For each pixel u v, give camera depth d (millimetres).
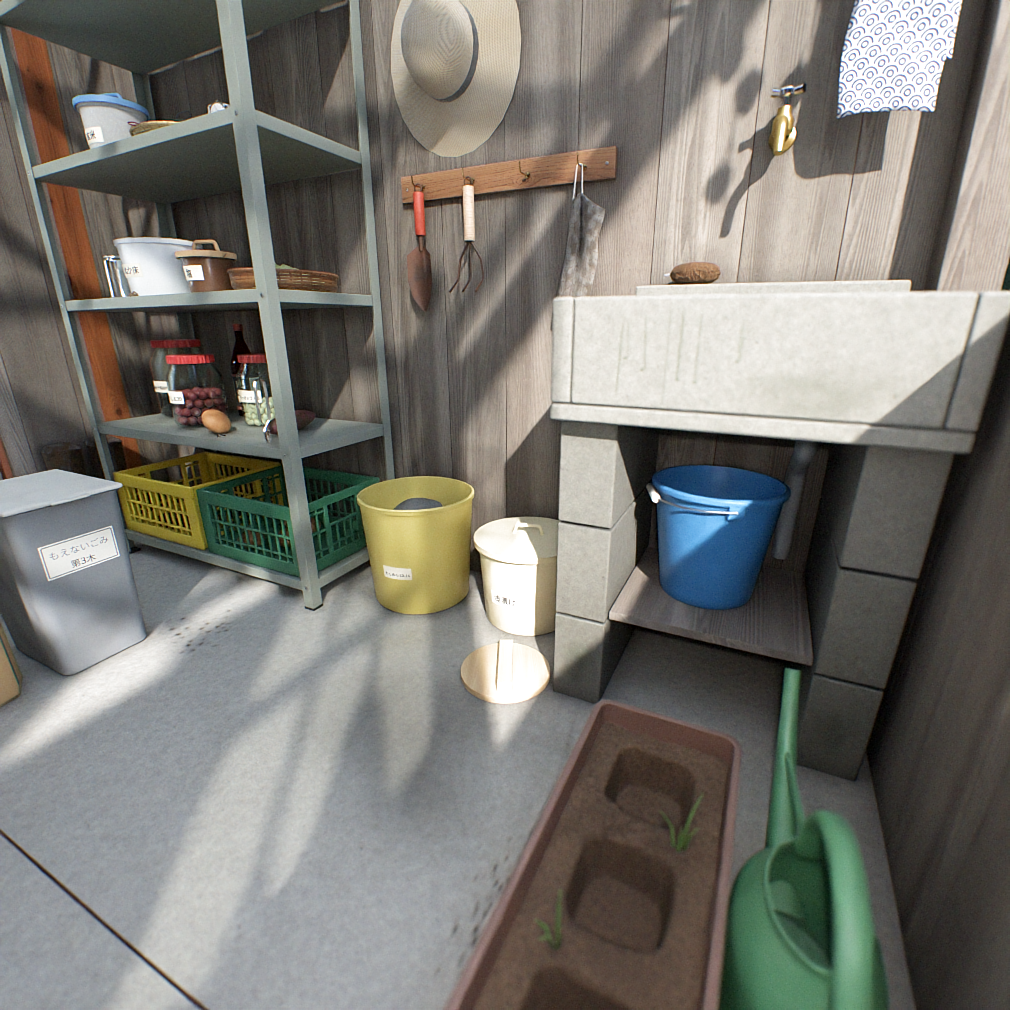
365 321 1497
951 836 553
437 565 1316
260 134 1080
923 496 687
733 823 597
